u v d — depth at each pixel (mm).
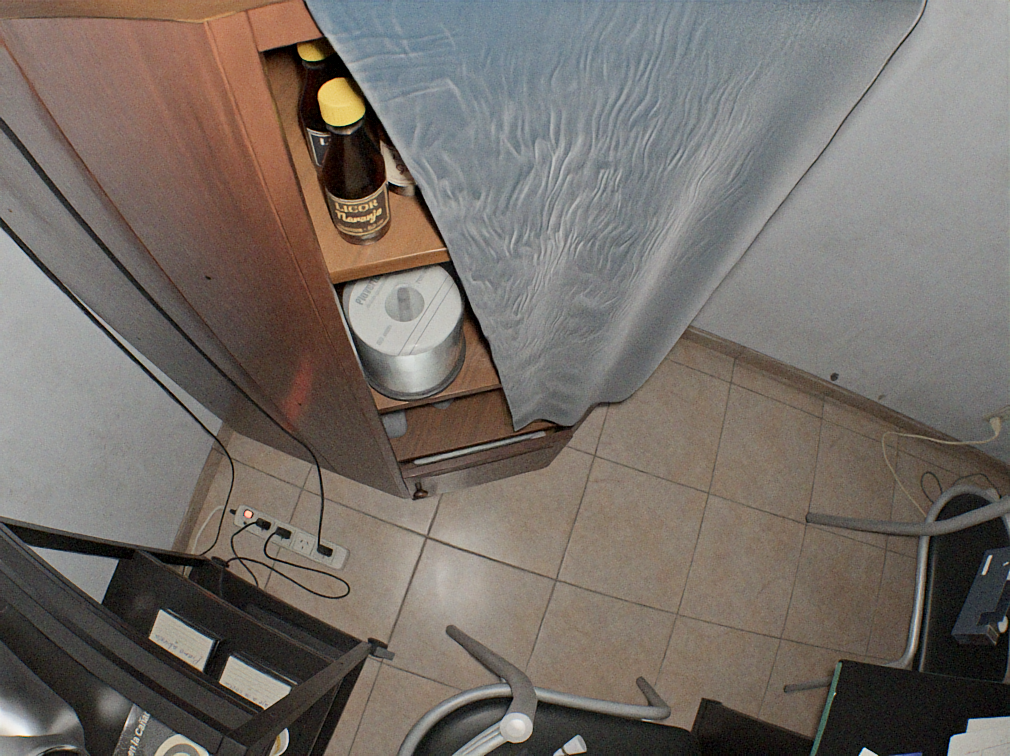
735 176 348
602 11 200
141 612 783
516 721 431
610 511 1335
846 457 1429
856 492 1396
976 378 1116
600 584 1275
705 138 297
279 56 463
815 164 827
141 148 261
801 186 885
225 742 357
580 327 537
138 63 195
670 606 1267
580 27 207
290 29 187
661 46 225
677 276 488
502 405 1032
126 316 635
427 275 626
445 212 324
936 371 1171
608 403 1426
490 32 201
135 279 441
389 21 186
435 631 1212
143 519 998
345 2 172
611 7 198
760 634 1254
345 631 1193
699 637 1244
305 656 793
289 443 1122
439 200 312
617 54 226
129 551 802
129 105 225
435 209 320
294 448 1166
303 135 430
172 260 402
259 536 1216
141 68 198
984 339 987
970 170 670
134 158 272
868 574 1318
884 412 1434
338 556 1217
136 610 783
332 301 397
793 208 940
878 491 1402
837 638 1255
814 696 1199
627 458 1382
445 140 261
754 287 1198
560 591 1264
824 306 1153
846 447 1439
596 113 265
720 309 1325
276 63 460
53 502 705
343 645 1089
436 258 411
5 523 497
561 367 646
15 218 437
